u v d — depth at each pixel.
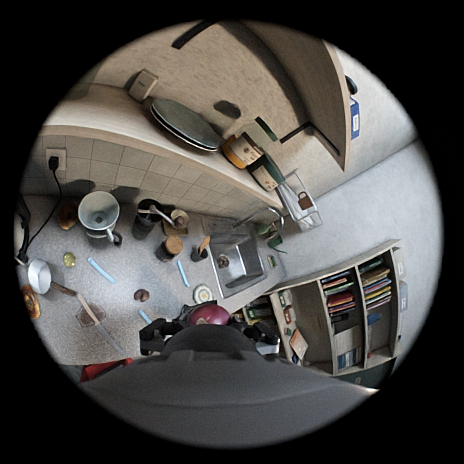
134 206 0.507
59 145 0.124
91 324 0.226
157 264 0.494
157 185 0.473
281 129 0.386
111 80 0.092
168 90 0.190
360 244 0.865
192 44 0.088
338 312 0.776
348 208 0.944
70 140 0.143
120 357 0.236
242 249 1.179
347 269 0.807
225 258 0.939
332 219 1.048
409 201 0.484
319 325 1.017
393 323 0.436
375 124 0.297
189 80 0.182
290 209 0.685
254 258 1.103
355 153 0.554
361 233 0.862
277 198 0.516
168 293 0.476
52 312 0.128
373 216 0.780
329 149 0.367
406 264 0.508
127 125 0.123
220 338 0.062
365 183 0.812
